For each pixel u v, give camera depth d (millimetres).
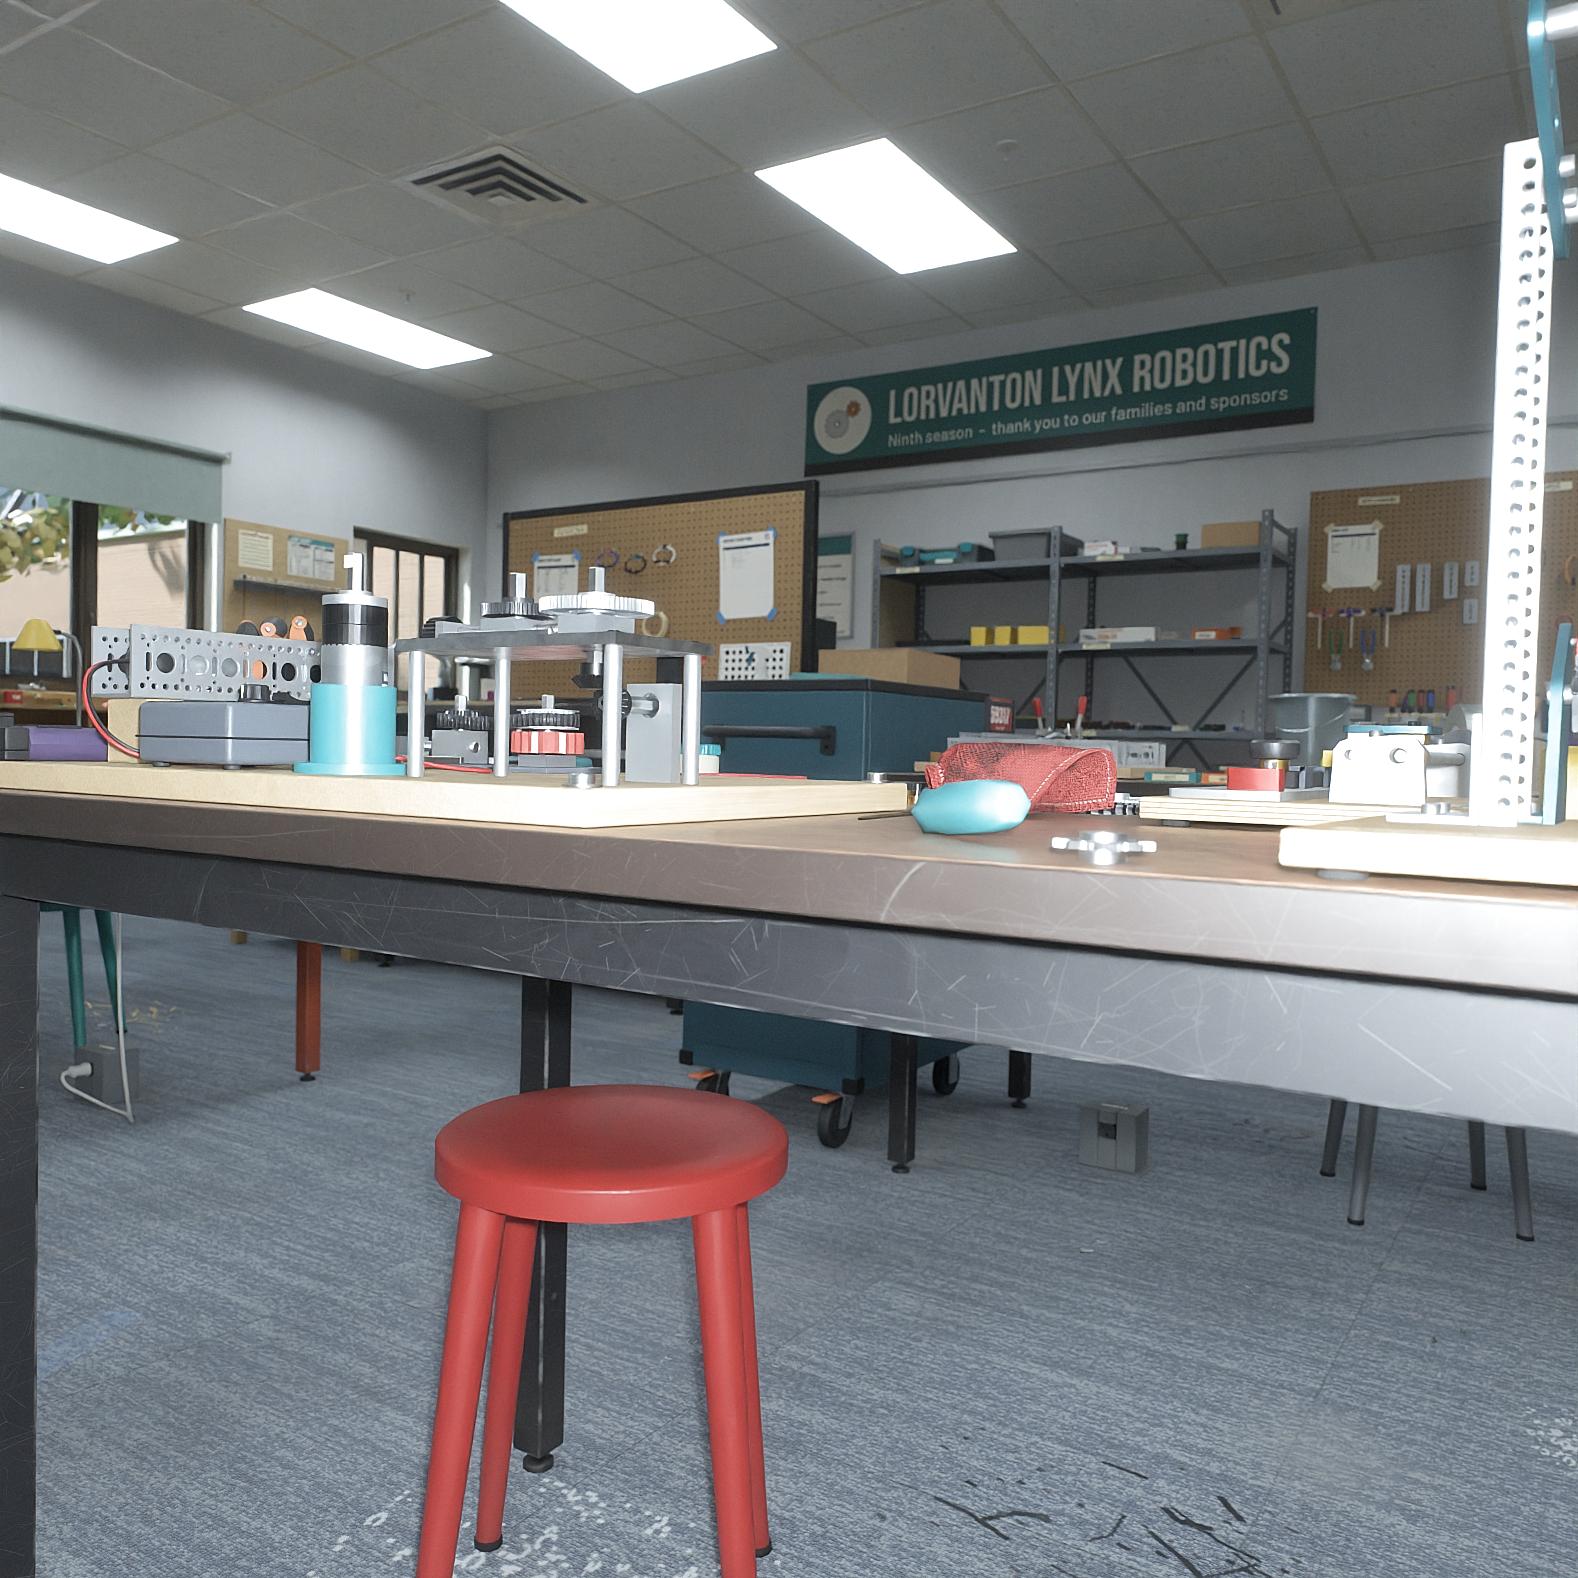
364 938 697
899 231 5315
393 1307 1799
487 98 4313
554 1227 1393
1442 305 5403
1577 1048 398
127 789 774
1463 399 5365
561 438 8025
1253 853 529
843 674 2813
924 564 6300
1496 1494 1401
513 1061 3209
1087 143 4530
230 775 721
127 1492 1345
